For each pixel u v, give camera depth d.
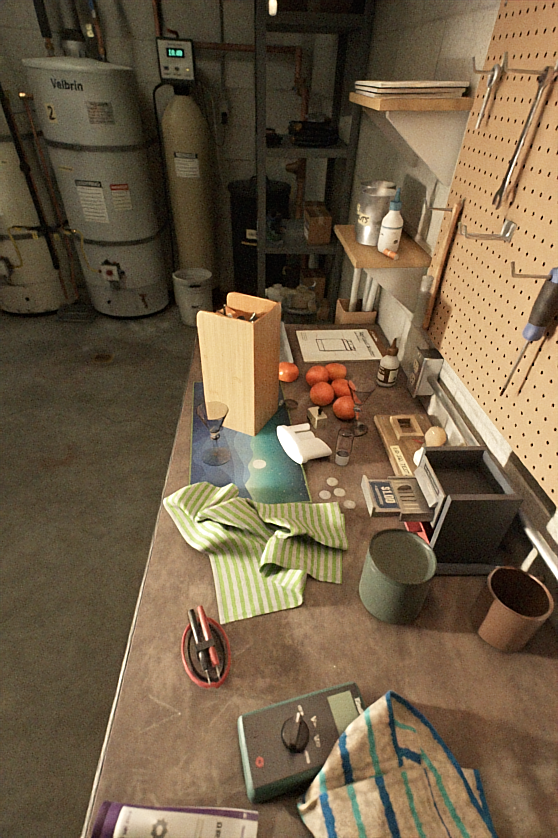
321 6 1.742
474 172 0.895
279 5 1.740
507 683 0.640
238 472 0.949
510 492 0.702
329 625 0.690
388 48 1.519
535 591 0.666
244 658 0.649
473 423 0.928
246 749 0.537
